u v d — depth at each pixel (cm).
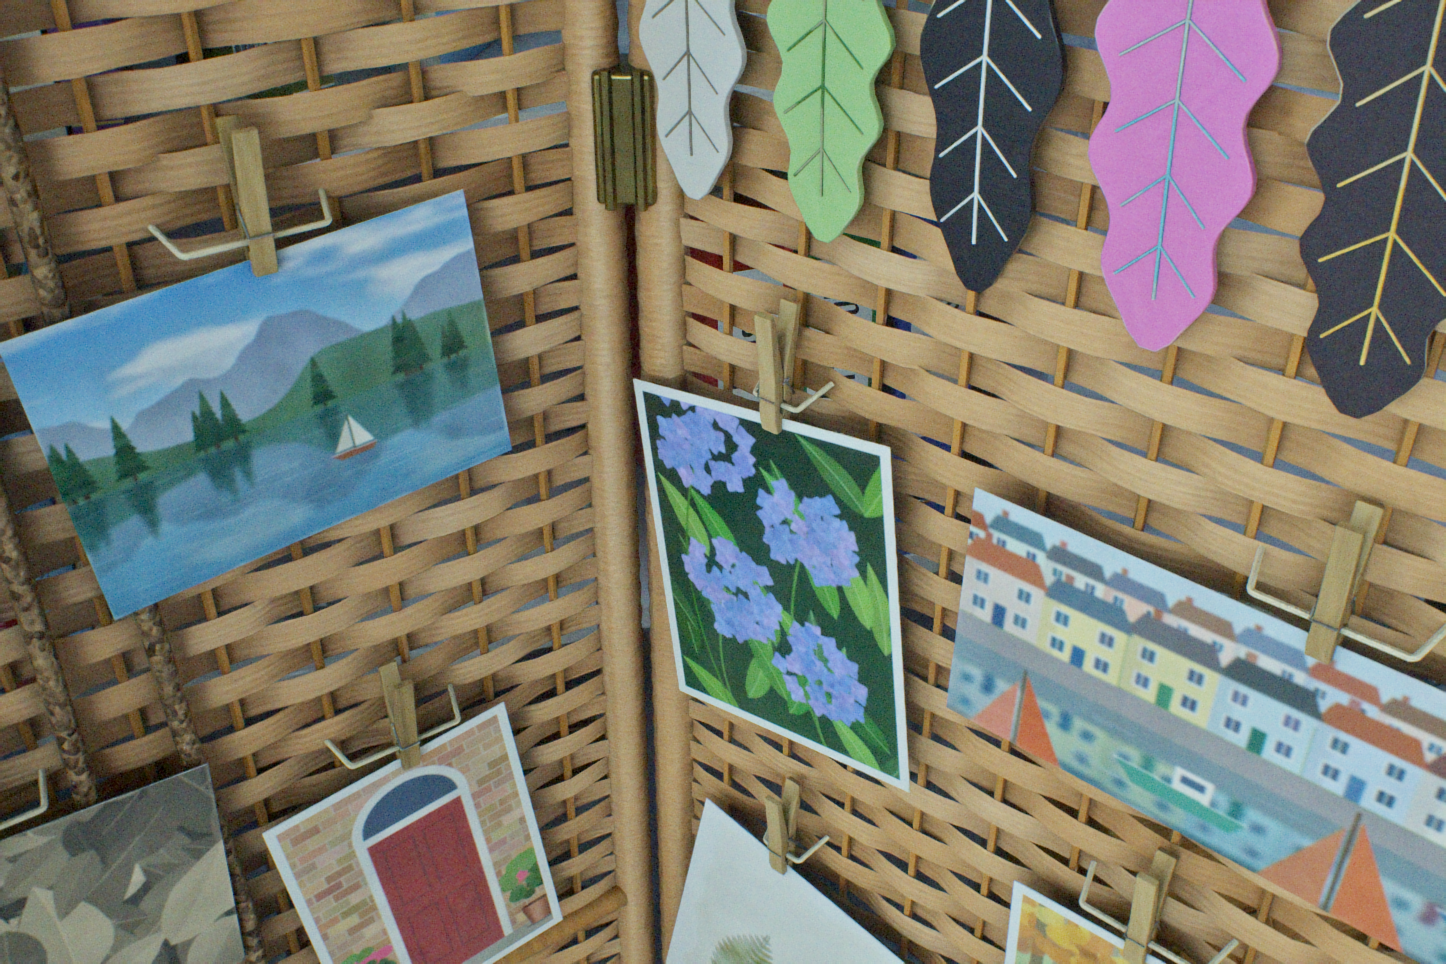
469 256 48.3
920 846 57.7
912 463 49.5
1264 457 40.3
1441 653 39.3
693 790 67.6
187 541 47.0
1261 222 37.6
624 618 61.8
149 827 51.2
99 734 50.3
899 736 53.6
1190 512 43.0
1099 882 107.0
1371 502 38.1
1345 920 43.5
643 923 72.8
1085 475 44.8
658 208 51.3
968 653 49.3
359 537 53.0
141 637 48.3
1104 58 36.6
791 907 63.4
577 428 127.5
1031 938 53.5
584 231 52.1
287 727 54.9
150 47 41.0
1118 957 50.8
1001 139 39.8
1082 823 51.3
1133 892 50.9
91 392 42.8
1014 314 44.1
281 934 59.4
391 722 56.1
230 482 47.0
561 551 58.8
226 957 56.4
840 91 42.8
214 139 43.0
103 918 51.9
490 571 57.1
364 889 59.1
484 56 93.0
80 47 39.5
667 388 53.9
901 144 44.6
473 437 51.9
